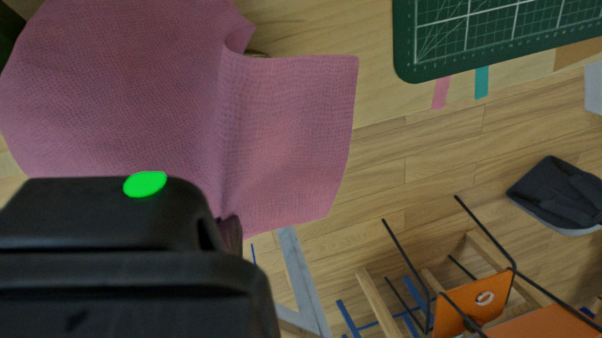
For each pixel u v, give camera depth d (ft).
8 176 0.805
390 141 4.713
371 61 0.908
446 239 6.211
